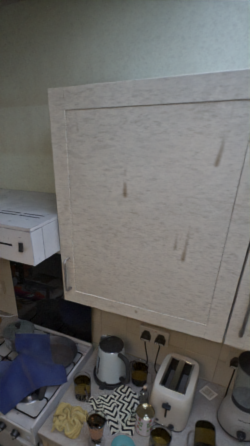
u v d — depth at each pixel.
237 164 0.641
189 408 1.076
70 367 1.491
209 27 0.793
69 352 1.533
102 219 0.871
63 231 0.961
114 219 0.852
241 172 0.643
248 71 0.560
